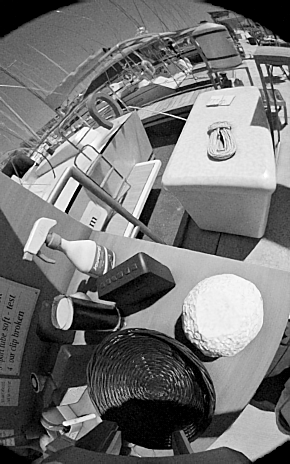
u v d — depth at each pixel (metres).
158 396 0.223
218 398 0.173
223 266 0.276
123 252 0.431
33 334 0.422
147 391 0.239
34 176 3.938
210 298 0.173
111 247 0.465
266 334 0.185
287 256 0.807
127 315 0.347
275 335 0.175
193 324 0.174
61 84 4.563
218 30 0.483
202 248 1.205
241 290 0.167
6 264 0.352
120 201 2.210
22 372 0.375
